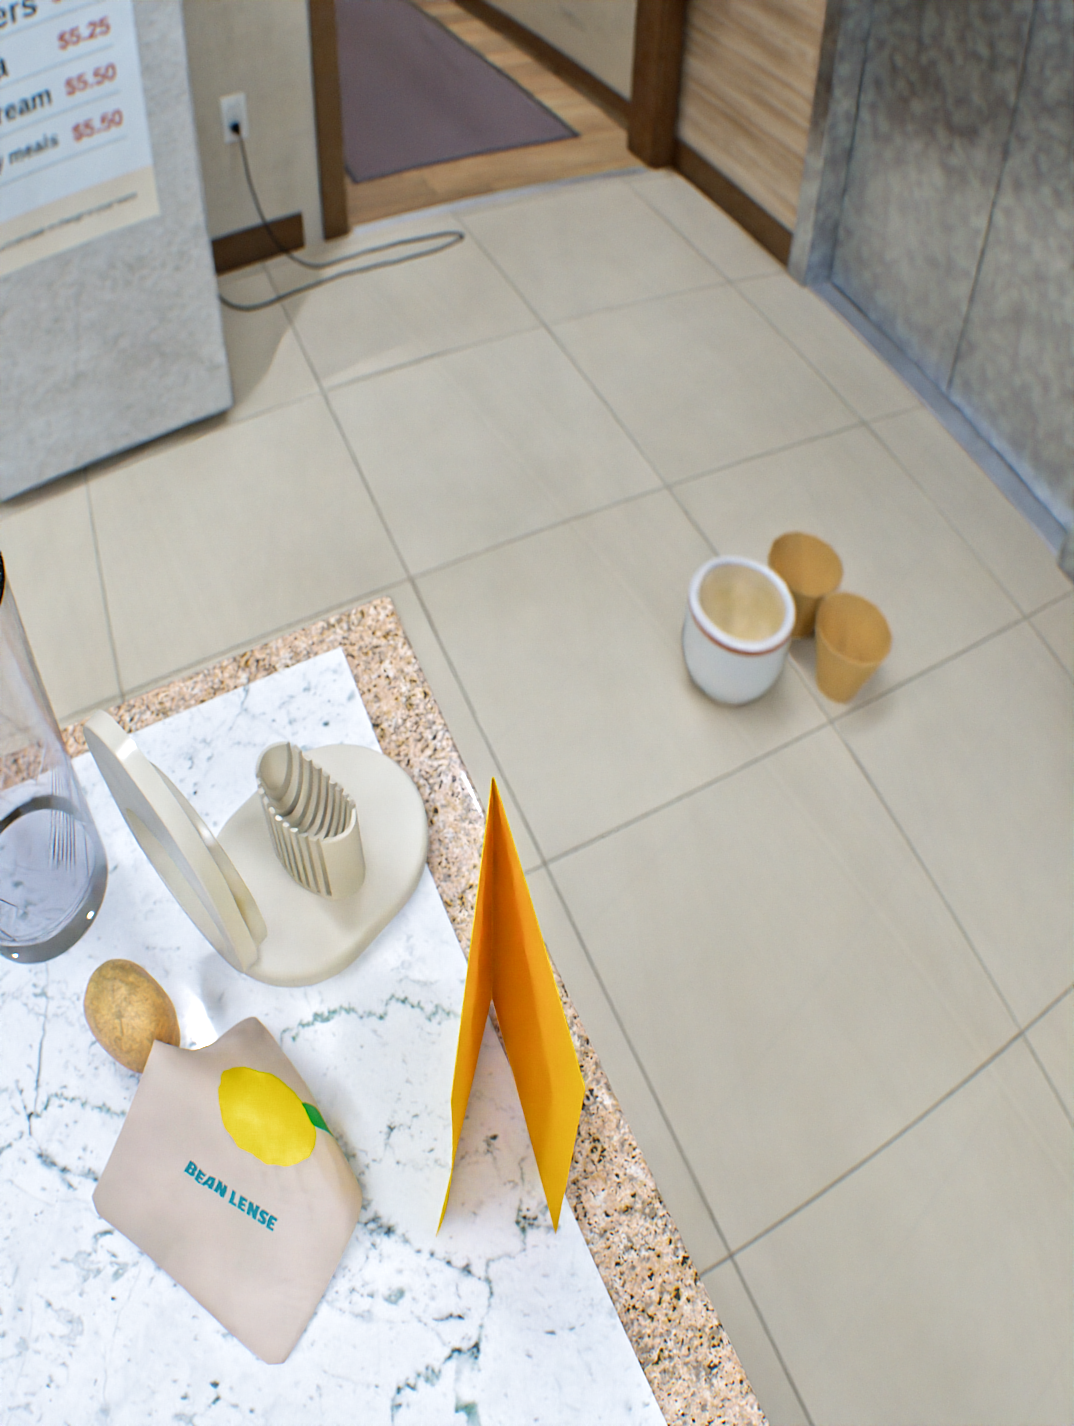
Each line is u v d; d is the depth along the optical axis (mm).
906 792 1668
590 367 2340
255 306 2496
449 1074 455
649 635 1859
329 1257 396
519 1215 418
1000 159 1885
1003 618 1913
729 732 1737
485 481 2095
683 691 1786
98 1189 390
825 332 2488
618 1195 425
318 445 2165
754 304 2547
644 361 2362
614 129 3213
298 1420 364
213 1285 386
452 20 3979
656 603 1905
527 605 1897
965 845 1606
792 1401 1126
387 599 624
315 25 2253
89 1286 388
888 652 1677
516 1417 368
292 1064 441
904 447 2218
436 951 490
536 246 2683
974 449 2227
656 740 1725
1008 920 1522
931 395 2345
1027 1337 1138
